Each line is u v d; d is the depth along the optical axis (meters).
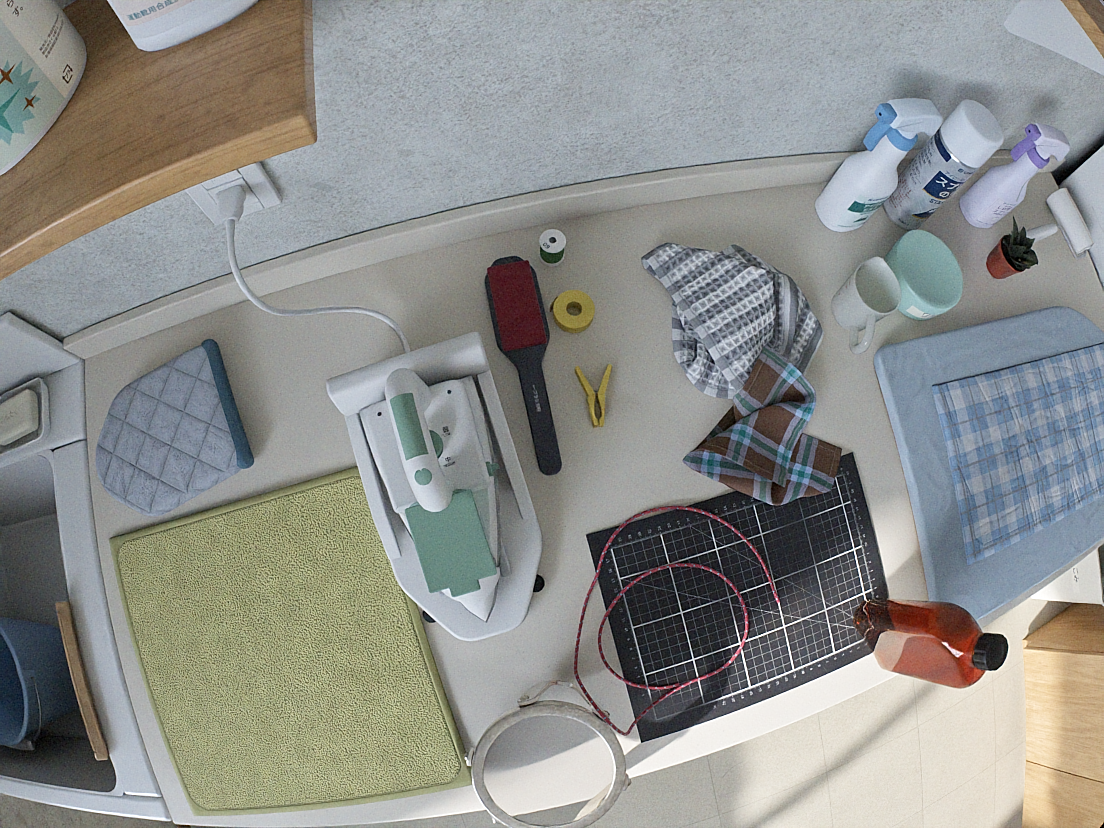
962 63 0.477
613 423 0.631
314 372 0.640
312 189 0.525
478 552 0.489
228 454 0.592
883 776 1.294
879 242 0.683
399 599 0.588
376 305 0.656
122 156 0.193
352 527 0.602
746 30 0.432
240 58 0.202
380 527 0.571
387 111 0.454
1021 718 1.307
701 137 0.591
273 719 0.556
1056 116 0.577
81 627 0.570
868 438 0.630
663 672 0.576
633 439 0.628
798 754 1.319
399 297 0.658
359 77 0.406
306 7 0.214
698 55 0.461
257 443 0.623
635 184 0.636
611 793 0.466
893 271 0.635
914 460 0.598
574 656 0.581
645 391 0.638
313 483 0.610
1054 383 0.617
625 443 0.627
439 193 0.594
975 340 0.631
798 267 0.672
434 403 0.550
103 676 0.558
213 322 0.652
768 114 0.564
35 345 0.554
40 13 0.155
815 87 0.522
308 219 0.570
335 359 0.643
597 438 0.628
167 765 0.539
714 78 0.496
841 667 0.574
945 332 0.633
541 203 0.631
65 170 0.193
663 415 0.633
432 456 0.463
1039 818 1.074
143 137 0.194
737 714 0.567
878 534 0.607
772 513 0.610
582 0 0.379
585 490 0.617
